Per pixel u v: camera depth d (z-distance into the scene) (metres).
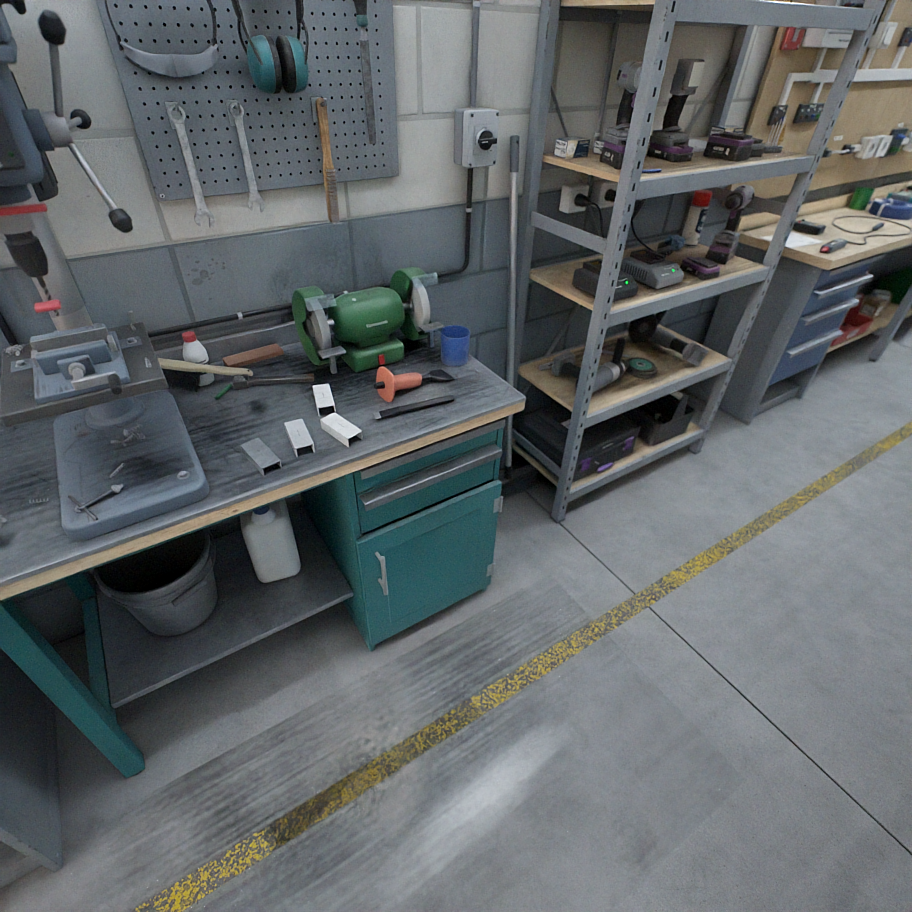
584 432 2.117
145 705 1.509
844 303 2.450
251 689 1.553
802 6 1.313
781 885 1.223
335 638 1.688
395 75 1.285
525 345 2.058
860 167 2.596
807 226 2.358
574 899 1.194
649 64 1.182
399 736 1.460
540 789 1.366
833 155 2.413
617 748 1.449
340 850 1.255
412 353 1.475
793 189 1.777
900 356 3.292
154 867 1.222
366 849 1.258
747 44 1.778
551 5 1.355
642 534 2.070
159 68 0.984
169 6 0.997
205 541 1.393
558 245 1.868
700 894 1.207
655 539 2.051
